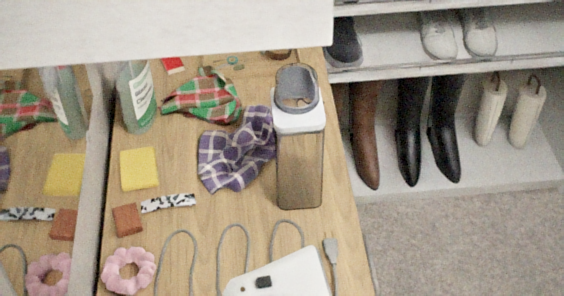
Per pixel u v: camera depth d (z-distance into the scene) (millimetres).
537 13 2212
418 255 2366
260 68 1603
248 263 1239
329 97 1537
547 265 2328
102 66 1507
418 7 1921
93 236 1291
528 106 2417
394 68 2067
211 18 442
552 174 2492
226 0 434
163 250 1260
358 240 1274
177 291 1208
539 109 2428
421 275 2311
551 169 2508
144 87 1406
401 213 2489
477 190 2527
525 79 2604
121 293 1208
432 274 2313
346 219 1307
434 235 2421
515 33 2166
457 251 2373
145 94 1418
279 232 1290
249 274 900
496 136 2626
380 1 1900
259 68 1603
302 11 445
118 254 1230
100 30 441
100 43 448
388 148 2596
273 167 1400
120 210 1310
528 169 2511
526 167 2517
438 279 2299
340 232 1287
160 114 1512
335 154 1420
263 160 1394
